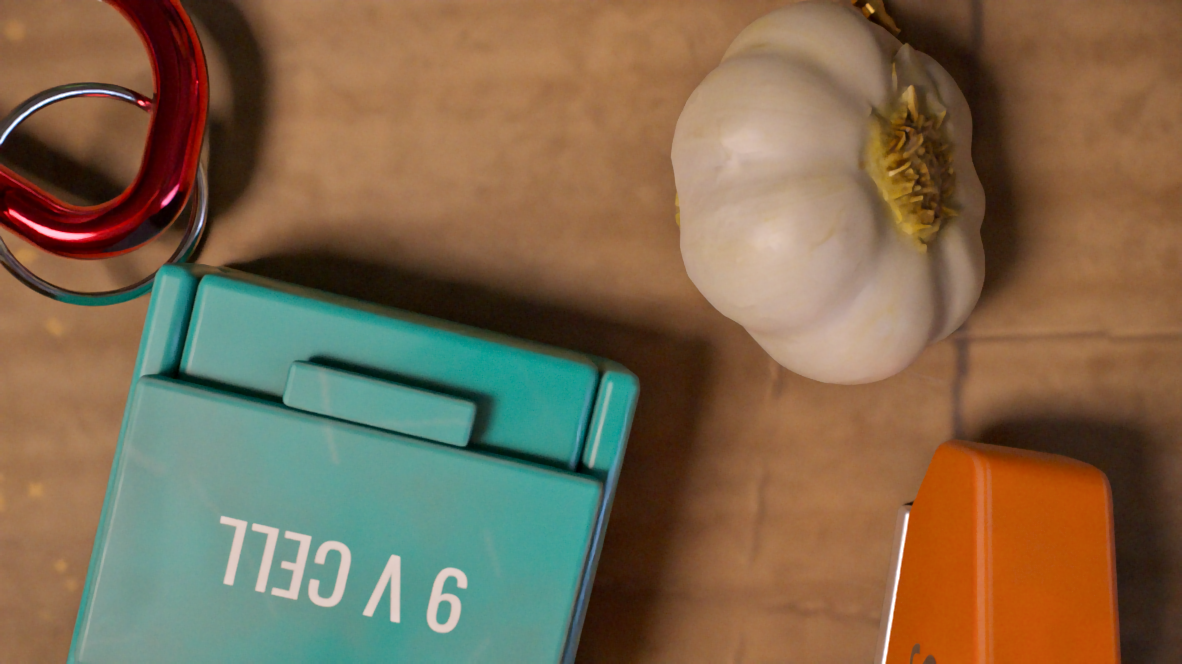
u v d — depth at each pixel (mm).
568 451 163
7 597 186
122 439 161
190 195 174
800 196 148
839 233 149
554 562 160
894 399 192
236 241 186
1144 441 194
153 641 158
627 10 187
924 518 179
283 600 158
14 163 184
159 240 185
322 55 185
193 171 172
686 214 159
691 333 190
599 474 164
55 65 183
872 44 156
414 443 158
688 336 190
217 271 174
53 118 184
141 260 185
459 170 187
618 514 190
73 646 162
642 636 191
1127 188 192
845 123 151
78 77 184
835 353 158
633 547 191
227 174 185
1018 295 192
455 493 159
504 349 163
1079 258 192
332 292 187
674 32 188
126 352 186
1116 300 193
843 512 192
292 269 186
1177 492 194
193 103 171
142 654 158
